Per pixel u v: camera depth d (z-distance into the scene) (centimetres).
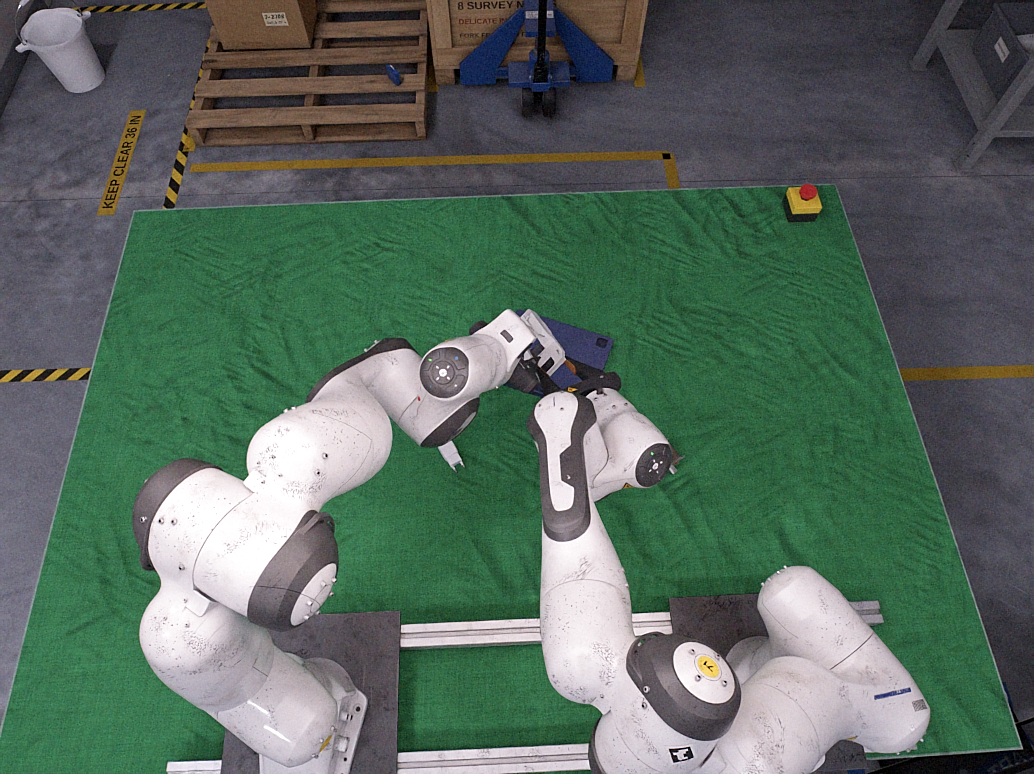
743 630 128.3
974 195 298.9
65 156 312.3
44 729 125.2
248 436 151.8
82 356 264.1
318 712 88.8
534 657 130.7
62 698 127.6
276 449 71.7
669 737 70.7
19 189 303.4
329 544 70.5
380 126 317.0
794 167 306.5
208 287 170.0
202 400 155.8
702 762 75.5
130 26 354.0
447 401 97.6
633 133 316.3
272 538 67.8
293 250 175.0
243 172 306.8
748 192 183.1
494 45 309.4
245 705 87.8
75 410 253.7
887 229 290.3
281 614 66.4
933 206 296.0
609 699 76.9
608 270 171.7
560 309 166.5
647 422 106.6
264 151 312.5
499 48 310.8
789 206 176.9
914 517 142.6
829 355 160.3
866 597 135.3
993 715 125.4
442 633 129.6
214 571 66.9
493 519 143.0
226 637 70.6
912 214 294.0
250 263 173.3
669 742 70.8
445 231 177.5
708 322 164.6
